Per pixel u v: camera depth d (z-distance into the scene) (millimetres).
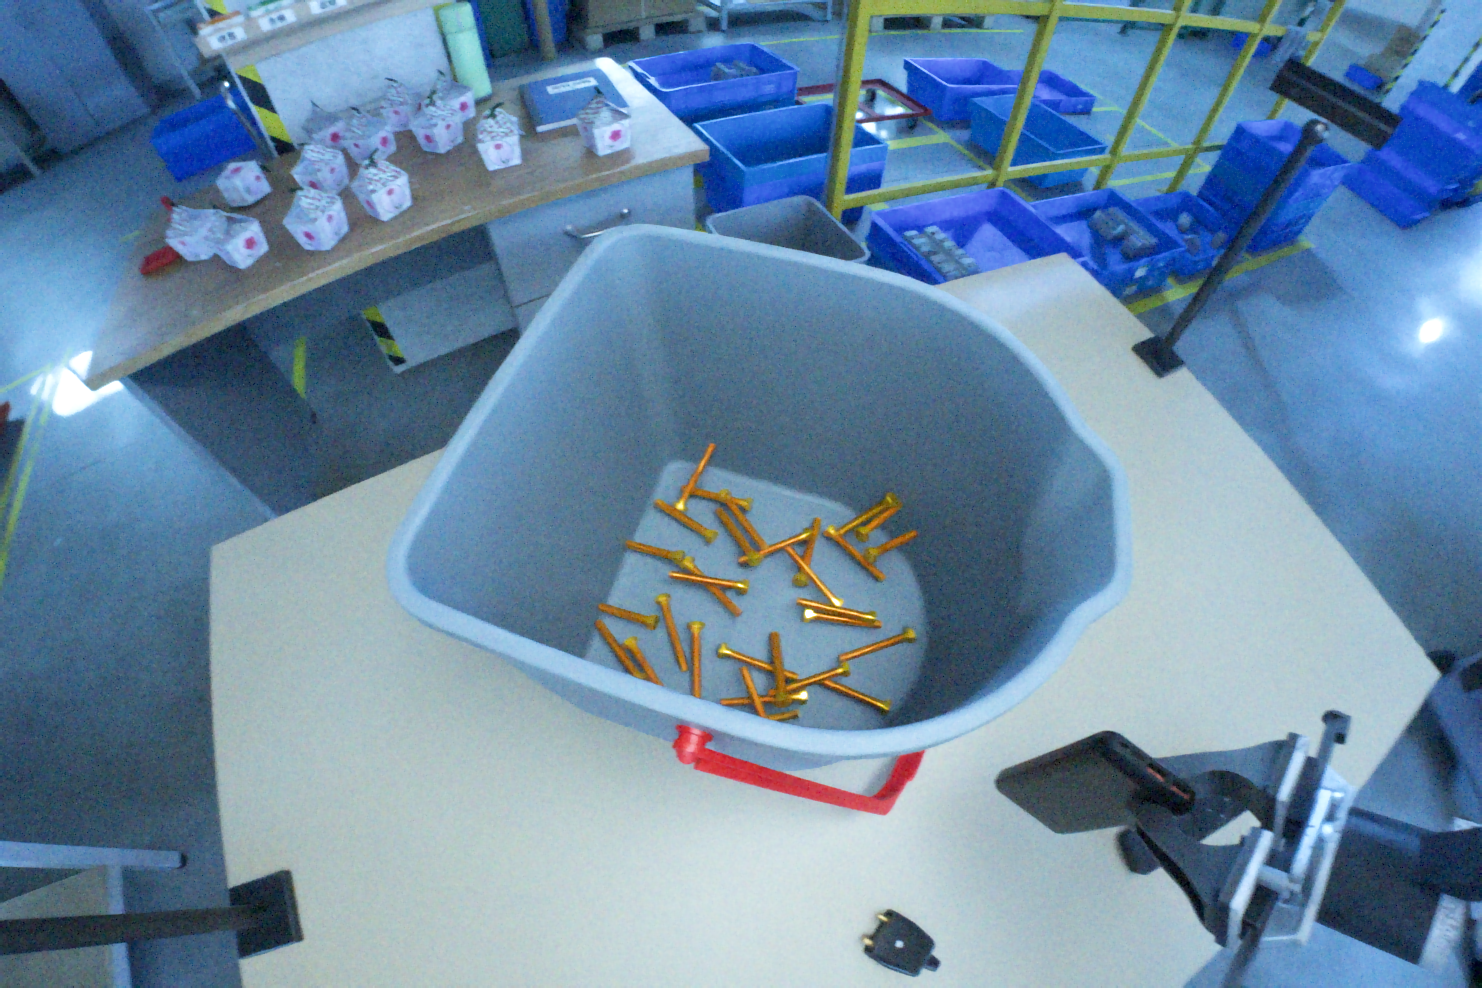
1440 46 3174
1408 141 2560
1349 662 480
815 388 468
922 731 225
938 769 453
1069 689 484
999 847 417
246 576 534
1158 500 590
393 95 1010
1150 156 2103
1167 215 2297
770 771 275
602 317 410
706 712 230
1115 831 416
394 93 1009
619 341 444
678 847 423
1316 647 492
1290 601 521
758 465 572
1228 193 2206
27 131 2981
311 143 868
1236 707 465
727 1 3334
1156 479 605
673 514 560
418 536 275
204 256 848
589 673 237
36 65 2704
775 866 416
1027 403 343
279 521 569
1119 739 261
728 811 439
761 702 462
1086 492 309
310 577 536
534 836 424
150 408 845
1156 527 572
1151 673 488
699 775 454
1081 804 305
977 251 1727
